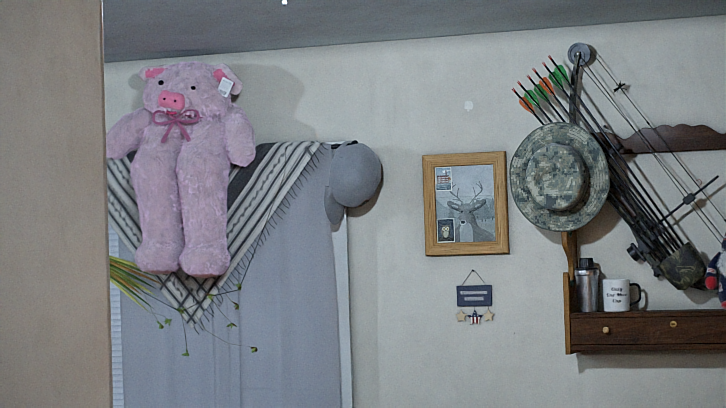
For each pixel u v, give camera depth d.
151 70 5.526
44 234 1.556
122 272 5.614
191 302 5.546
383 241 5.446
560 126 5.072
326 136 5.521
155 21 4.813
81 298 1.614
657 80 5.141
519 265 5.285
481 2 4.649
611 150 5.050
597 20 5.108
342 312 5.475
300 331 5.408
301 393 5.406
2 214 1.491
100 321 1.646
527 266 5.276
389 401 5.431
